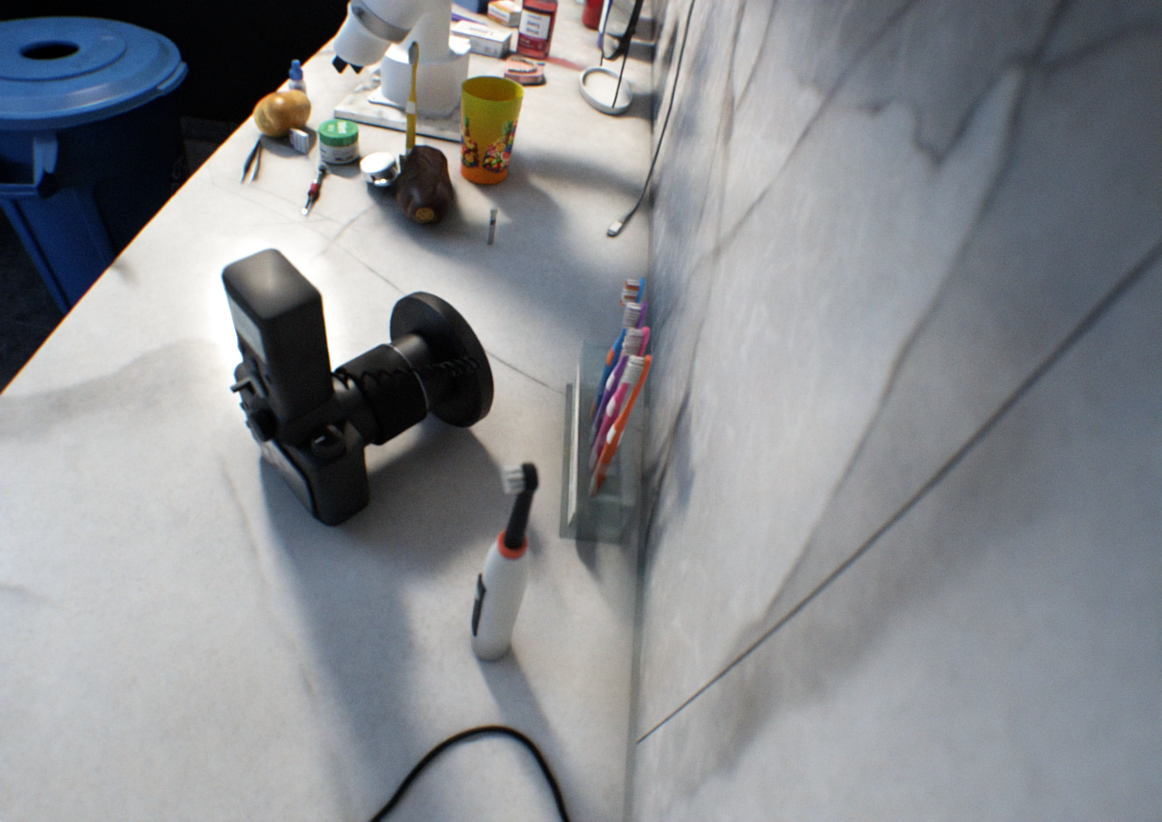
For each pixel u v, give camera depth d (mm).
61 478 495
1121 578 115
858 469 231
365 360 509
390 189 830
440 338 524
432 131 924
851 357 253
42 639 415
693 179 645
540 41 1158
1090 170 139
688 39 849
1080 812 112
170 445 536
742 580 322
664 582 468
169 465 524
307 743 412
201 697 415
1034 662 131
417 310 529
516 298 733
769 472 317
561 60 1205
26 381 547
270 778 393
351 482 478
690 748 338
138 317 621
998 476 157
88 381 561
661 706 408
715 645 338
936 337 196
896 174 237
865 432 231
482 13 1317
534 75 1097
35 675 399
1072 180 145
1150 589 108
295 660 446
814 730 219
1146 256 121
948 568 169
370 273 719
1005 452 156
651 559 521
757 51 474
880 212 246
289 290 369
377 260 735
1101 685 114
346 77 1024
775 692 257
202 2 2076
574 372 675
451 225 800
